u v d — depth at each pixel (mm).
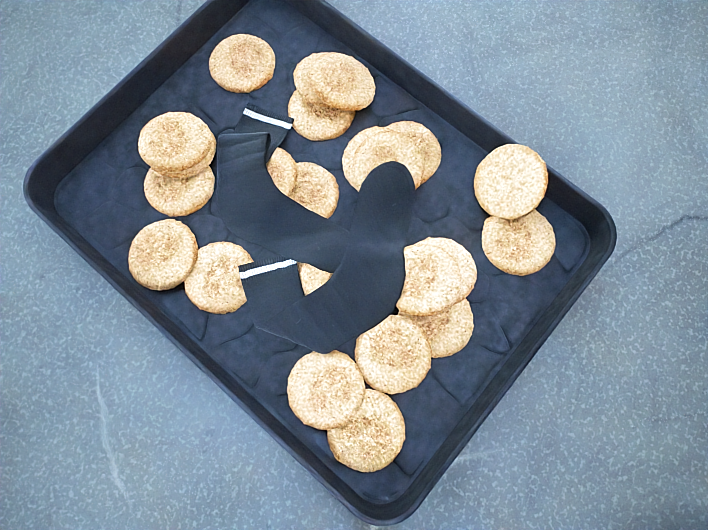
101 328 480
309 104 518
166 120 502
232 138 501
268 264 482
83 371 471
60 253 498
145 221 499
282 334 457
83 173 511
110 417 461
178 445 455
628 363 467
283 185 486
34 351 476
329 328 456
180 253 476
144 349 475
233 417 460
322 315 456
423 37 551
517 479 445
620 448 450
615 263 489
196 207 498
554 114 527
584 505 439
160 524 440
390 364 453
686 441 450
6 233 504
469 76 539
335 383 448
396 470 443
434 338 460
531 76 538
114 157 516
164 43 502
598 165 513
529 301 476
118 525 440
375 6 561
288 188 486
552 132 522
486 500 441
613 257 490
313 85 491
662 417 455
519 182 467
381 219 492
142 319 482
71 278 492
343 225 495
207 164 500
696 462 446
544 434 453
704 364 466
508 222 486
